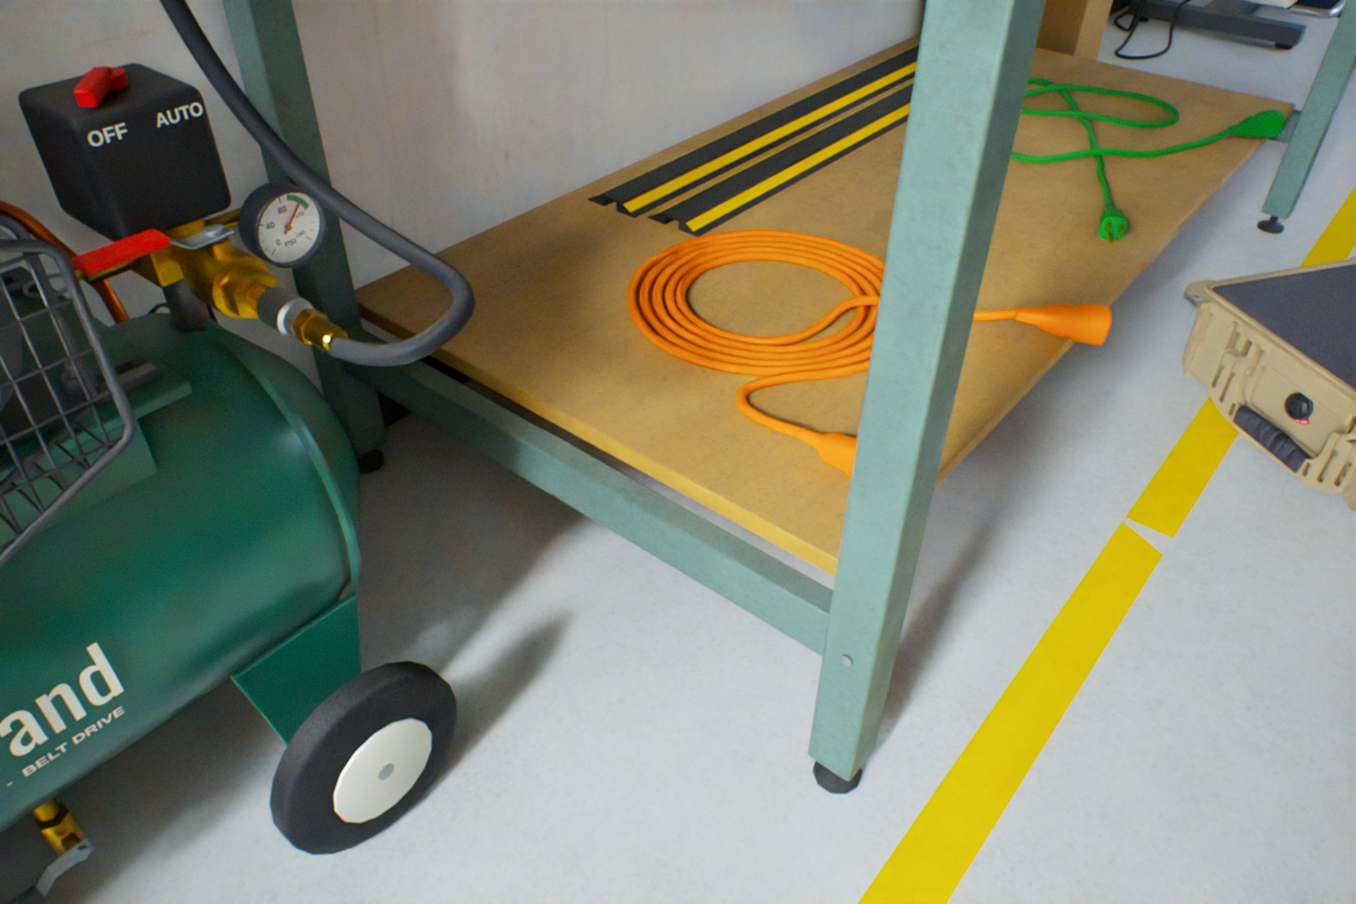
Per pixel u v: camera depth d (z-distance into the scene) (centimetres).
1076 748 82.6
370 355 51.8
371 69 95.4
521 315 97.1
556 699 85.8
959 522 104.2
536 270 104.2
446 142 106.0
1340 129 194.5
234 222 64.5
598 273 103.9
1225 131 133.0
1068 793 79.3
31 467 49.1
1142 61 226.1
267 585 63.4
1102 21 200.8
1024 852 75.4
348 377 100.9
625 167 125.6
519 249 107.9
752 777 80.1
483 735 82.8
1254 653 90.9
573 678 87.6
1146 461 112.6
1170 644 91.6
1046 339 95.0
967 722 84.5
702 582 77.5
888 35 170.7
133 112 54.6
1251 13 258.7
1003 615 94.1
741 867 74.1
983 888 73.1
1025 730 83.9
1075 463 112.1
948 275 49.3
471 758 81.1
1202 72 220.6
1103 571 98.8
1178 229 115.7
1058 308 93.9
